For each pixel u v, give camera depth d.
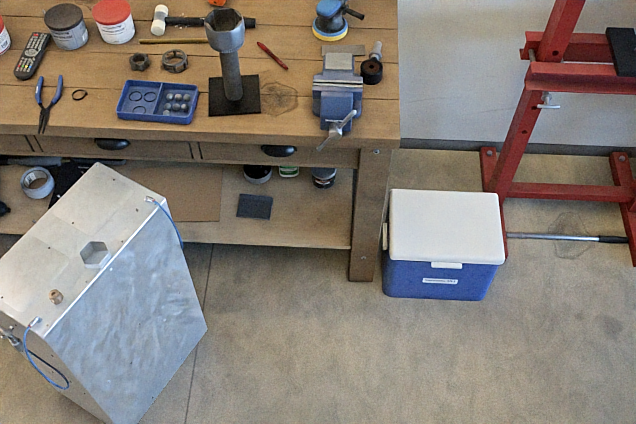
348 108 1.703
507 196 2.652
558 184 2.645
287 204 2.465
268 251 2.633
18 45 1.979
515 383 2.342
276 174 2.539
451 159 2.878
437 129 2.802
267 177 2.511
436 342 2.425
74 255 1.671
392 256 2.262
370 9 2.060
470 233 2.295
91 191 1.776
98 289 1.673
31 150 2.003
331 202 2.469
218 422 2.271
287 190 2.499
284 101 1.855
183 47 1.972
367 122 1.813
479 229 2.303
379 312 2.490
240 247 2.644
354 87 1.703
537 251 2.630
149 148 1.964
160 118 1.799
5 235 2.677
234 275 2.576
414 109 2.709
